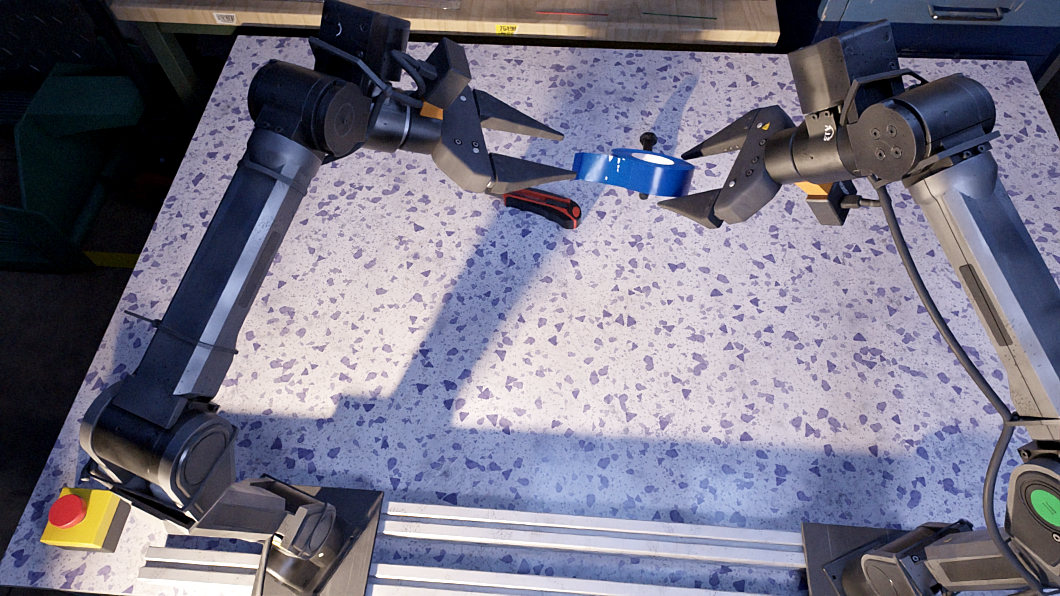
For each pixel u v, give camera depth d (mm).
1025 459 506
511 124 713
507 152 1270
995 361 1033
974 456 960
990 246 477
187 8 1475
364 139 580
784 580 883
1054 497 473
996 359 1035
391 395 1025
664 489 945
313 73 532
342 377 1042
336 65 580
